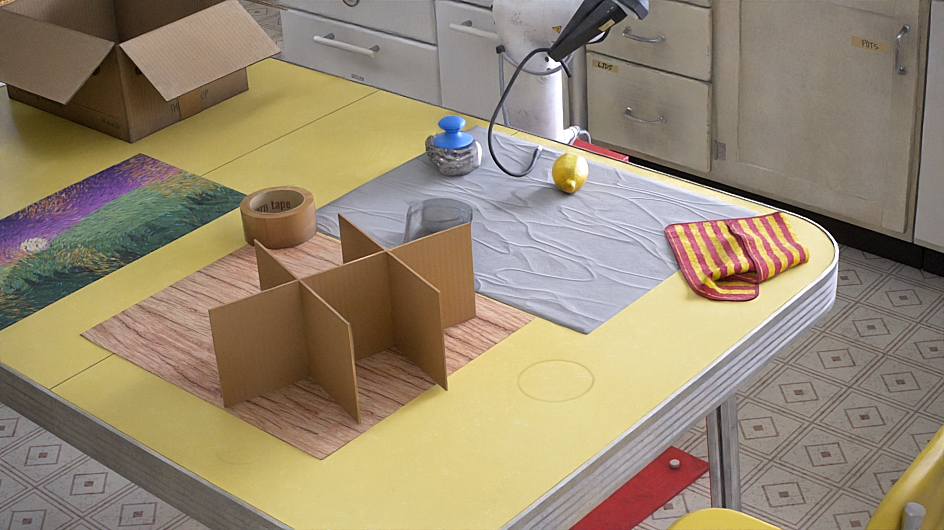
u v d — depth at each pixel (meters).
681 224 2.194
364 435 1.804
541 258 2.137
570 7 2.439
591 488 1.751
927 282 3.504
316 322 1.837
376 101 2.629
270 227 2.180
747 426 3.070
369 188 2.346
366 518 1.671
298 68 2.778
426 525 1.656
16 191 2.415
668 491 2.888
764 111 3.570
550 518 1.705
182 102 2.595
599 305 2.023
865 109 3.384
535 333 1.974
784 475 2.926
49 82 2.465
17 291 2.136
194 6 2.704
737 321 1.972
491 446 1.773
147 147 2.525
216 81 2.641
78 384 1.926
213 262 2.176
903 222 3.430
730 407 2.275
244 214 2.194
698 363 1.895
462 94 4.100
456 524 1.655
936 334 3.314
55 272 2.177
